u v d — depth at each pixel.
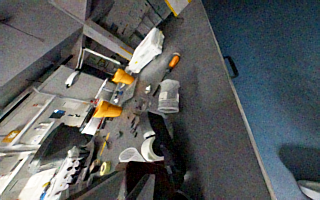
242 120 0.144
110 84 3.218
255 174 0.112
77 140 1.232
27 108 1.854
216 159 0.145
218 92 0.191
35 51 2.071
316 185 0.437
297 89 0.635
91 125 0.962
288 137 0.574
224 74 0.200
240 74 0.945
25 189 1.577
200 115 0.197
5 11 1.843
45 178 1.726
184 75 0.297
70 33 2.674
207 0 2.288
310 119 0.548
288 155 0.546
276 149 0.586
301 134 0.547
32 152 1.710
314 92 0.581
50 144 1.030
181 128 0.216
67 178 0.481
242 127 0.140
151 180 0.056
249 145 0.126
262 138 0.647
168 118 0.261
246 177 0.116
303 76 0.642
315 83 0.593
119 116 0.573
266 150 0.612
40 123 1.831
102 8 3.766
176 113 0.248
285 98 0.655
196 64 0.280
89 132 1.000
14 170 1.473
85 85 2.678
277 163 0.560
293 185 0.496
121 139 0.411
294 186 0.493
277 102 0.674
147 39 0.557
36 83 3.727
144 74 0.597
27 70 1.982
